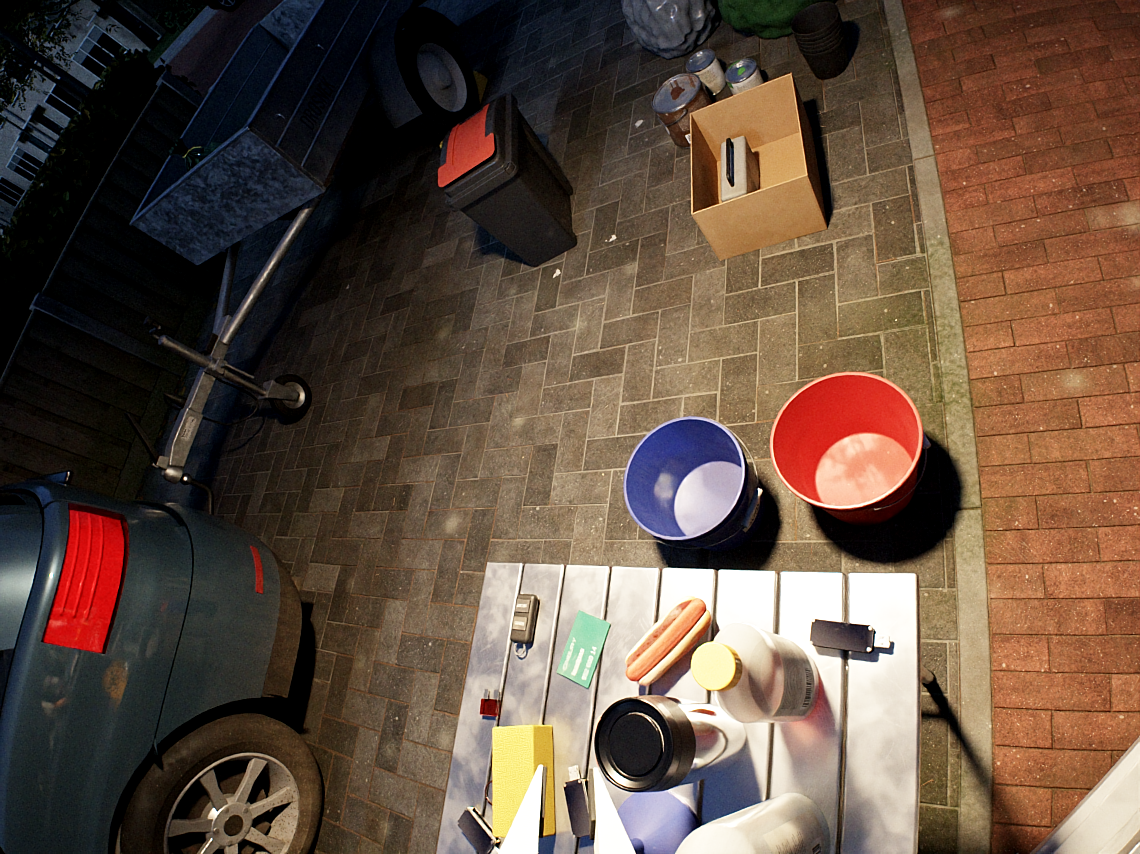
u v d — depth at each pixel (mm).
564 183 2301
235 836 1614
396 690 1895
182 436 2369
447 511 2069
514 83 2963
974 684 1107
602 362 1940
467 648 1804
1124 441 1106
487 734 819
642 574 784
